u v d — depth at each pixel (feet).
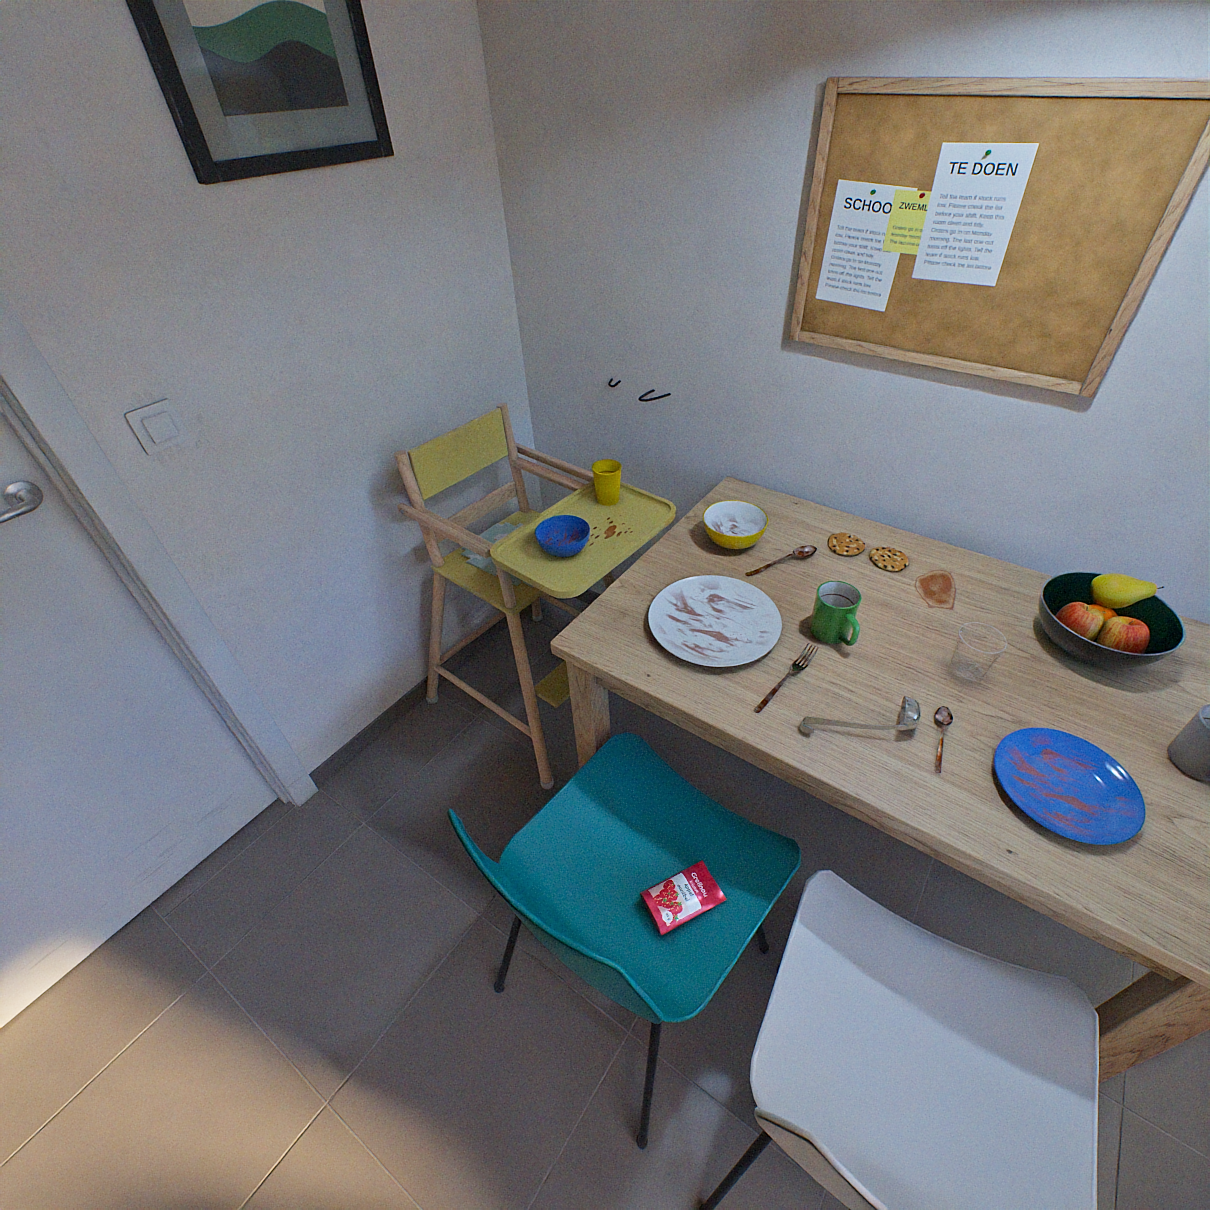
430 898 5.296
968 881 5.322
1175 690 3.664
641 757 4.503
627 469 6.382
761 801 5.921
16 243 3.107
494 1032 4.568
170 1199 3.932
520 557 4.676
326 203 4.240
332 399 4.787
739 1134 4.117
